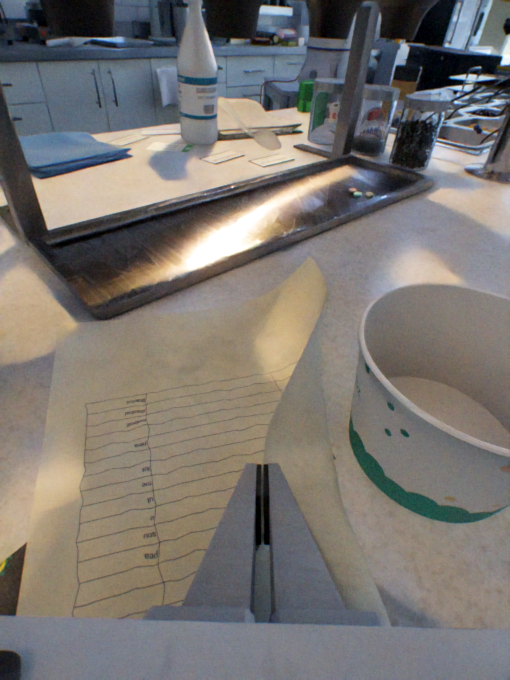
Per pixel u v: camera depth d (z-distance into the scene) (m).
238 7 0.305
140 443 0.217
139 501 0.190
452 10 3.578
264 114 0.879
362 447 0.204
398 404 0.158
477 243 0.439
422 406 0.238
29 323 0.297
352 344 0.294
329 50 1.319
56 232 0.385
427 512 0.190
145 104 2.172
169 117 2.304
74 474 0.201
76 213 0.454
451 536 0.187
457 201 0.540
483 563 0.179
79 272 0.349
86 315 0.307
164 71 2.103
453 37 3.693
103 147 0.630
